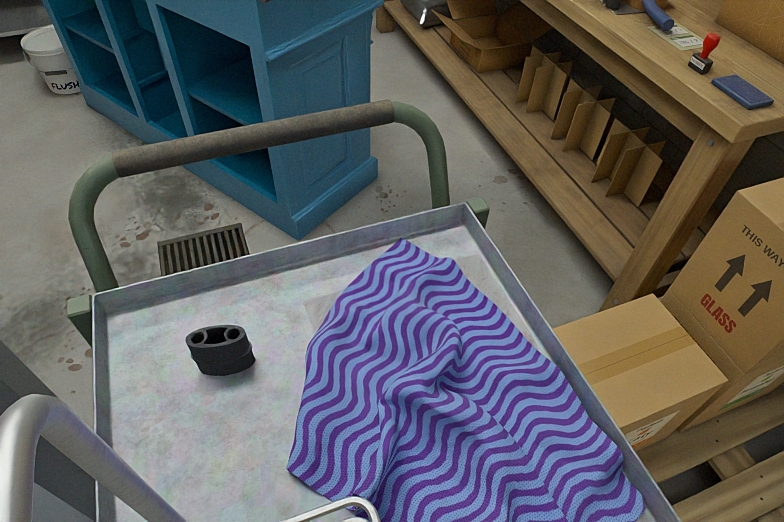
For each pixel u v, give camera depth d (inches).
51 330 62.24
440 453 18.18
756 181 65.10
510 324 21.91
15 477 4.33
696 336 44.73
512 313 22.35
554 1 56.35
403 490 17.38
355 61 64.69
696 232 66.44
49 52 88.71
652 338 42.92
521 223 76.63
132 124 85.55
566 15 55.20
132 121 84.78
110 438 18.27
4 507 4.14
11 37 110.04
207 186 79.97
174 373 20.11
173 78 67.31
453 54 94.90
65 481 39.64
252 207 75.69
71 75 93.39
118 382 19.77
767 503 45.65
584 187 71.54
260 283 23.12
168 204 77.13
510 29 94.54
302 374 20.26
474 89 87.21
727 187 69.32
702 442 49.31
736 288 39.65
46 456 36.46
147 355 20.58
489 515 16.24
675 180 48.64
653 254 53.83
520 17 93.85
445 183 28.80
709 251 41.21
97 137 87.38
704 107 42.35
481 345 21.20
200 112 73.06
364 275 23.46
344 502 11.56
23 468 4.43
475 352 20.97
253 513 16.88
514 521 16.61
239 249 71.72
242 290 22.84
